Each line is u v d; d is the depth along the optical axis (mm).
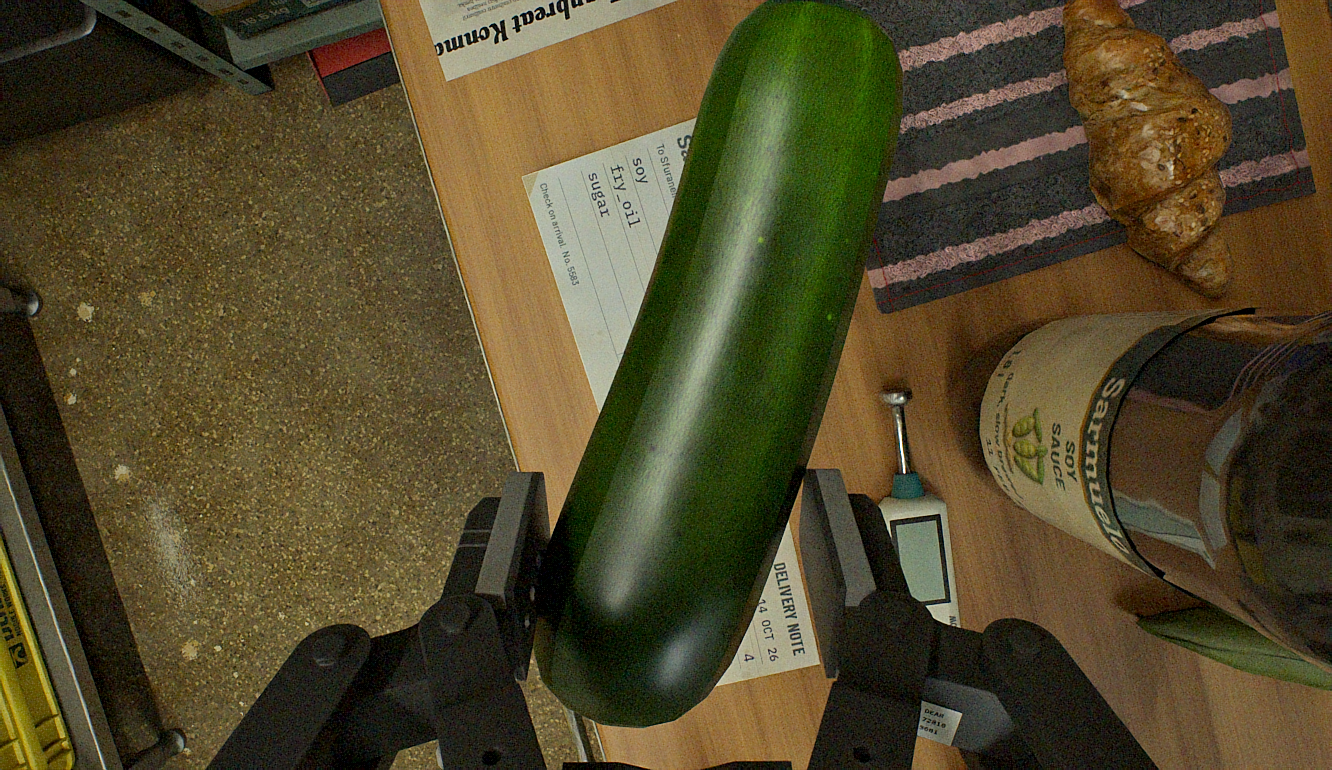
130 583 1285
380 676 127
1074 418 298
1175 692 449
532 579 156
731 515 154
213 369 1260
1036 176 429
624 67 434
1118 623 447
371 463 1264
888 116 149
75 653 1142
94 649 1293
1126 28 392
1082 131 426
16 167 1246
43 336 1262
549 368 445
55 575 1145
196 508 1275
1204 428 225
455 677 121
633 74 434
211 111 1234
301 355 1255
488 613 132
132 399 1265
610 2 431
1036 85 425
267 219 1243
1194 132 379
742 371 152
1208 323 265
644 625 151
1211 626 422
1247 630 418
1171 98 381
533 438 448
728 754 457
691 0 431
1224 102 424
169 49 1026
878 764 102
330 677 121
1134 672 449
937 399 441
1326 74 426
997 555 446
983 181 429
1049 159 428
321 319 1251
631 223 437
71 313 1259
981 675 126
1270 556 207
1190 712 450
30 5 1154
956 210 431
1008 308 437
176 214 1245
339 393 1258
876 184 153
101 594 1287
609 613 152
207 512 1275
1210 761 451
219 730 1297
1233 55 422
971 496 444
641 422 156
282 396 1260
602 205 436
